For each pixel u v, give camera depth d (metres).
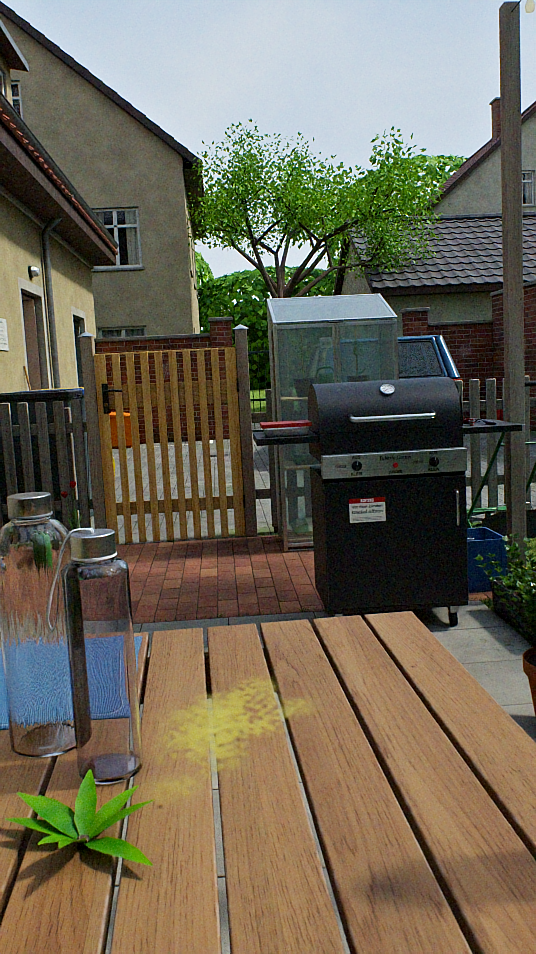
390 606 3.489
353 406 3.413
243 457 5.642
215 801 2.205
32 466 5.591
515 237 3.646
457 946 0.558
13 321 8.331
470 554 4.034
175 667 1.117
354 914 0.595
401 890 0.620
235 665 1.113
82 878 0.655
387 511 3.421
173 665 1.126
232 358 5.556
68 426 5.591
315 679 1.049
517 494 3.790
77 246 11.987
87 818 0.714
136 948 0.572
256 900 0.617
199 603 4.116
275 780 0.796
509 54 3.549
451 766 0.806
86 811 0.719
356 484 3.399
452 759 0.820
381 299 5.394
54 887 0.645
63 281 11.278
